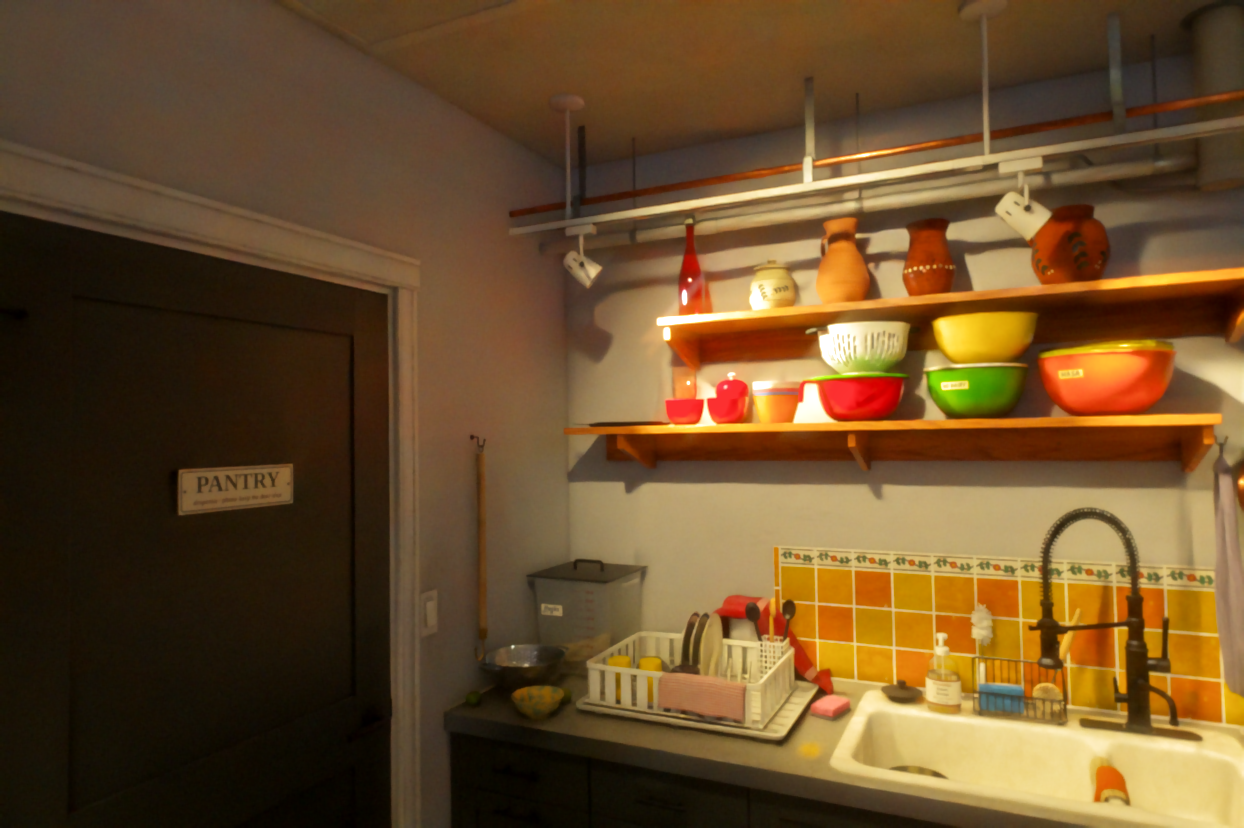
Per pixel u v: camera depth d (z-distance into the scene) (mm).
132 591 1382
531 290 2580
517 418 2484
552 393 2682
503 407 2415
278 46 1690
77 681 1296
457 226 2234
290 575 1688
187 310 1483
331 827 1765
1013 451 2134
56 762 1257
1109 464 2054
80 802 1295
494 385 2376
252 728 1593
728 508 2507
